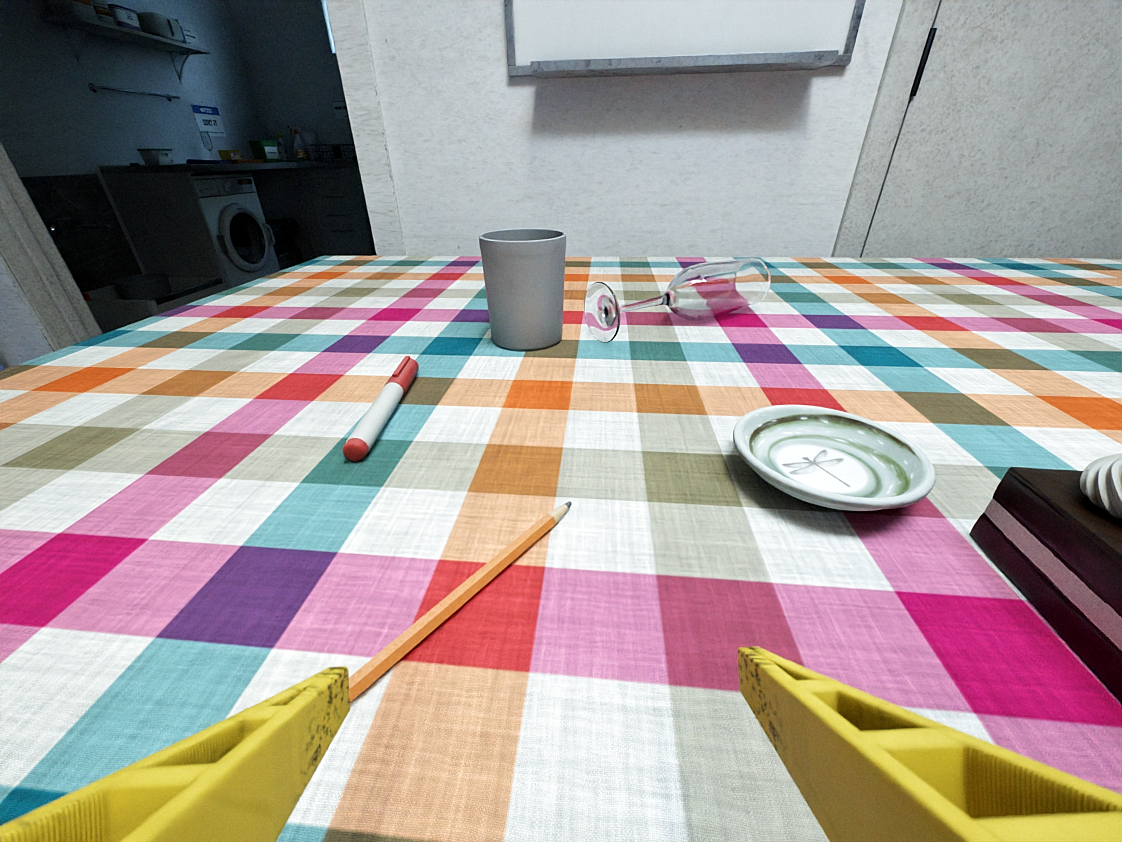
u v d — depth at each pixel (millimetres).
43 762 144
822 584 198
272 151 3624
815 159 851
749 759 142
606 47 788
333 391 371
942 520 231
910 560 209
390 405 324
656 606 190
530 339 432
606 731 149
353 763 142
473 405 346
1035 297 571
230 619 188
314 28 3799
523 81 832
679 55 784
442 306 577
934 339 451
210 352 450
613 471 271
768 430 284
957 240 898
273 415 337
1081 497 183
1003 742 145
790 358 415
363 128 884
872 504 209
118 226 2972
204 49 3314
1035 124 797
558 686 162
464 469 275
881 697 157
